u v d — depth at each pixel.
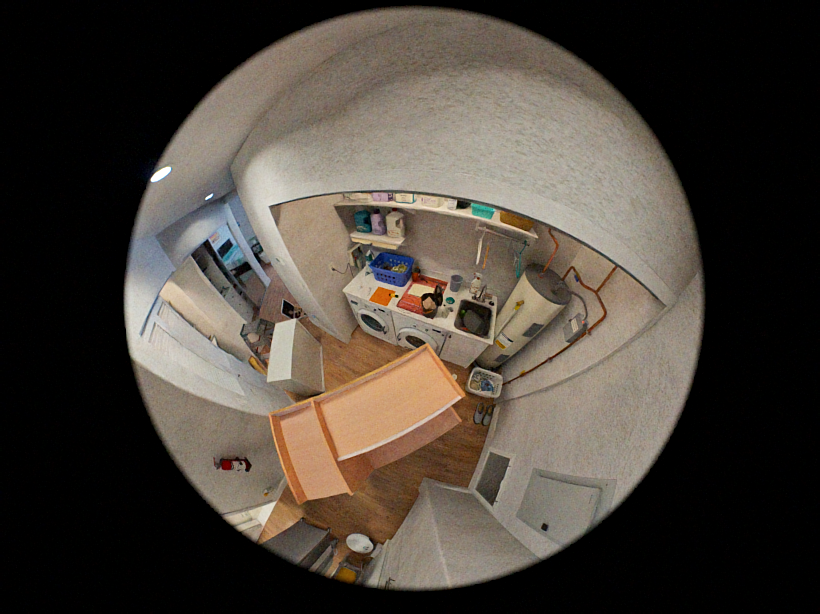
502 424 1.208
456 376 1.873
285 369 1.157
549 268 1.077
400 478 1.032
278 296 2.839
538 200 0.262
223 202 1.319
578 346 0.694
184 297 0.582
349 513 0.618
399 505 0.778
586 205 0.201
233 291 1.878
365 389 0.819
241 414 0.478
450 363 2.026
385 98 0.199
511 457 0.742
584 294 0.753
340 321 1.910
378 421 0.697
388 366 0.864
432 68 0.113
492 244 1.272
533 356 1.267
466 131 0.227
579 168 0.156
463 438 1.352
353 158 0.364
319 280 1.454
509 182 0.276
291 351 1.295
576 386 0.572
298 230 1.033
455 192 0.345
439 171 0.320
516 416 1.063
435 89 0.160
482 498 0.612
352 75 0.137
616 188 0.117
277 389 1.441
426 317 1.435
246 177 0.542
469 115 0.193
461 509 0.494
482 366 1.909
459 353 1.666
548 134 0.146
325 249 1.399
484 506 0.520
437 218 1.323
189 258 0.591
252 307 2.535
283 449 0.462
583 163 0.141
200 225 0.851
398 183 0.381
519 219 0.808
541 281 0.945
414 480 1.018
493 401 1.623
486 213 0.882
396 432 0.660
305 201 0.975
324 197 1.132
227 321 1.279
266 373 1.698
